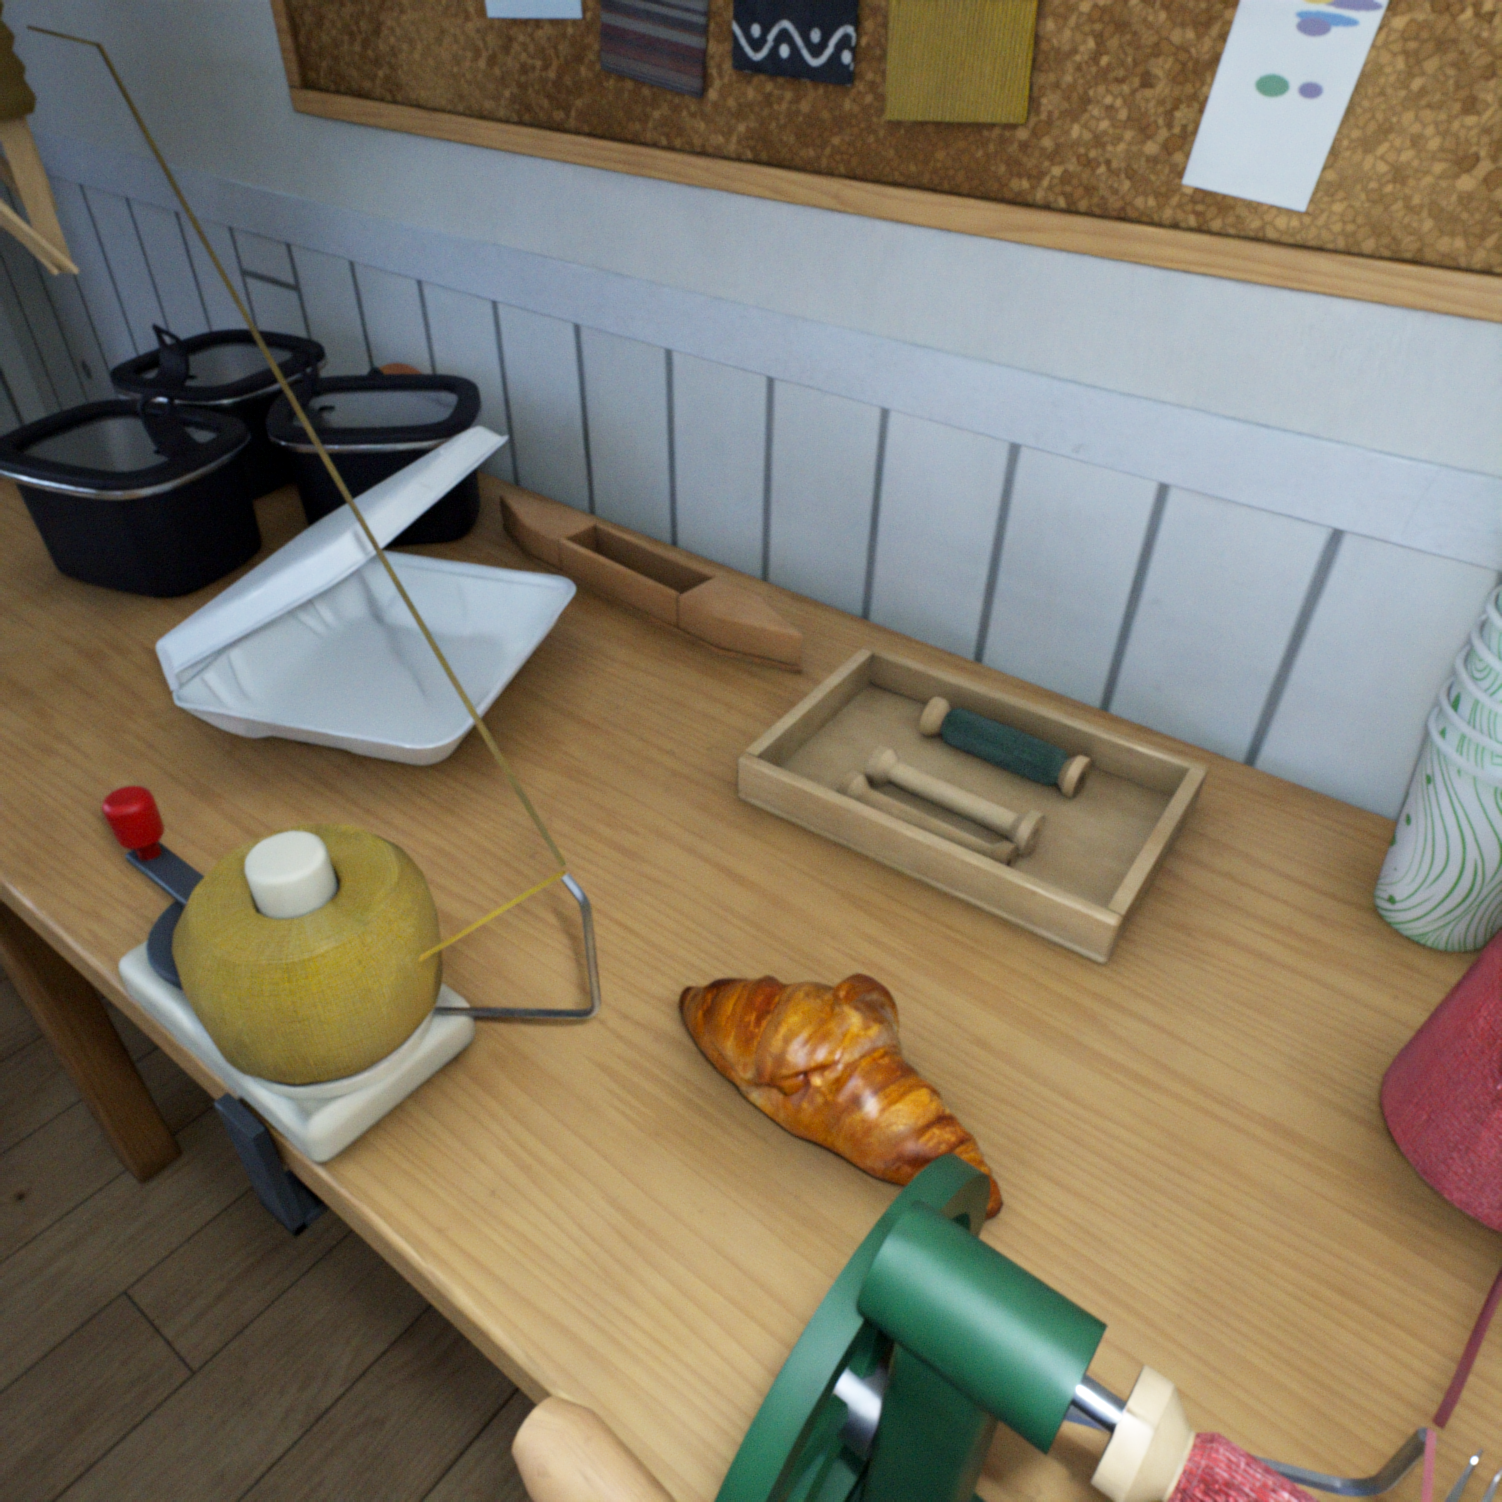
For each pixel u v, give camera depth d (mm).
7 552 852
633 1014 506
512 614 756
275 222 1025
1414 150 484
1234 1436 371
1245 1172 448
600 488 935
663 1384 381
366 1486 1038
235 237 1087
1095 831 605
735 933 547
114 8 1028
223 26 947
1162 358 601
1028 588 722
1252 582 630
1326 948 545
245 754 656
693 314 776
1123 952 541
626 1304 402
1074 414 640
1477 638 478
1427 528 557
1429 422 539
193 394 860
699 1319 398
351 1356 1128
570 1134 456
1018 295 633
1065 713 702
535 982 520
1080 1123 464
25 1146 1313
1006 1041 497
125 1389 1103
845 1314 248
